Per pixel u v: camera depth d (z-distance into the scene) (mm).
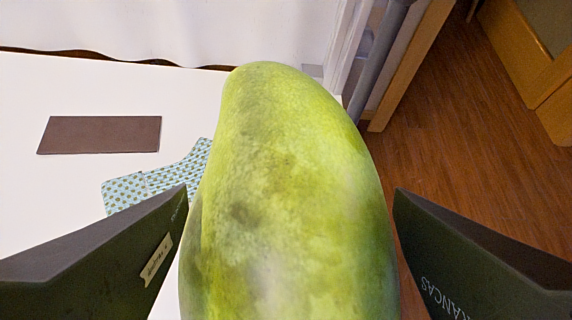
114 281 72
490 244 70
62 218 425
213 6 528
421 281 91
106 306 70
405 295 1322
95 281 66
